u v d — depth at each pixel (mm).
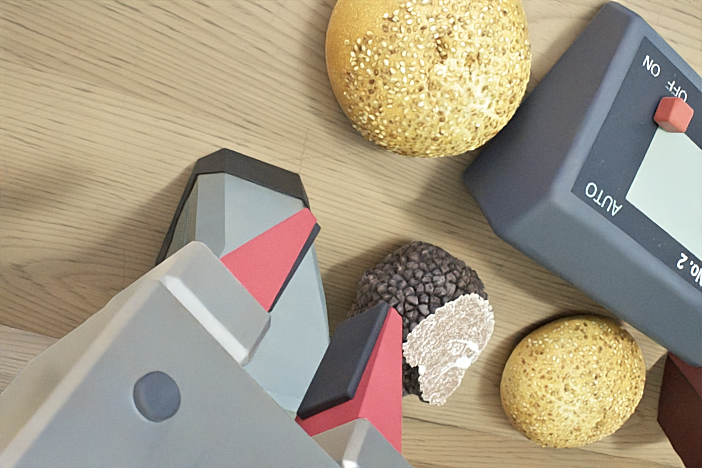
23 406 86
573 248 258
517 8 244
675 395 369
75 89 257
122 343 88
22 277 292
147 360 90
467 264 323
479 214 311
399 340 151
